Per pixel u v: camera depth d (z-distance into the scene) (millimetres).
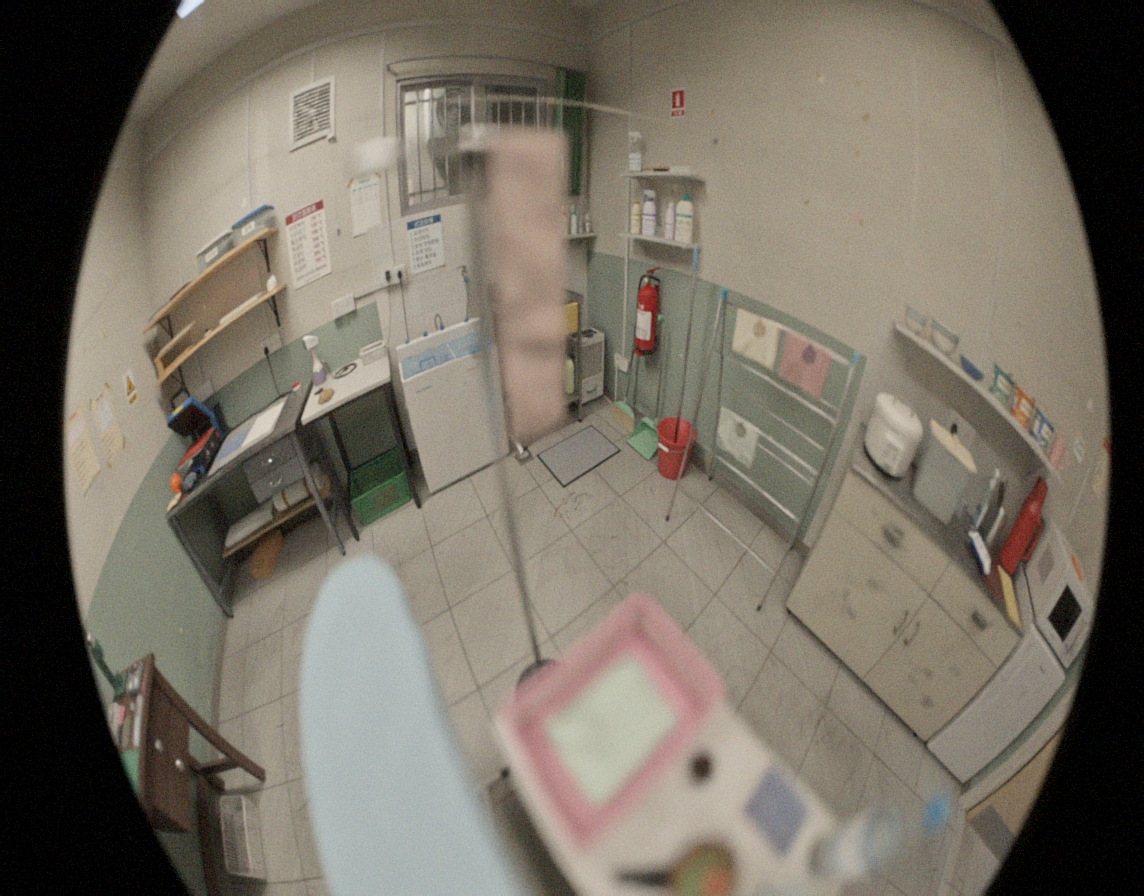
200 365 791
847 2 373
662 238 1762
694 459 2216
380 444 2018
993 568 365
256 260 951
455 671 1182
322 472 1736
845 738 793
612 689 523
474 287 430
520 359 522
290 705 804
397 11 867
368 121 1145
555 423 630
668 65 1335
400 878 201
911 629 679
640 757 431
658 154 1679
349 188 1255
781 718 967
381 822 256
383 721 382
